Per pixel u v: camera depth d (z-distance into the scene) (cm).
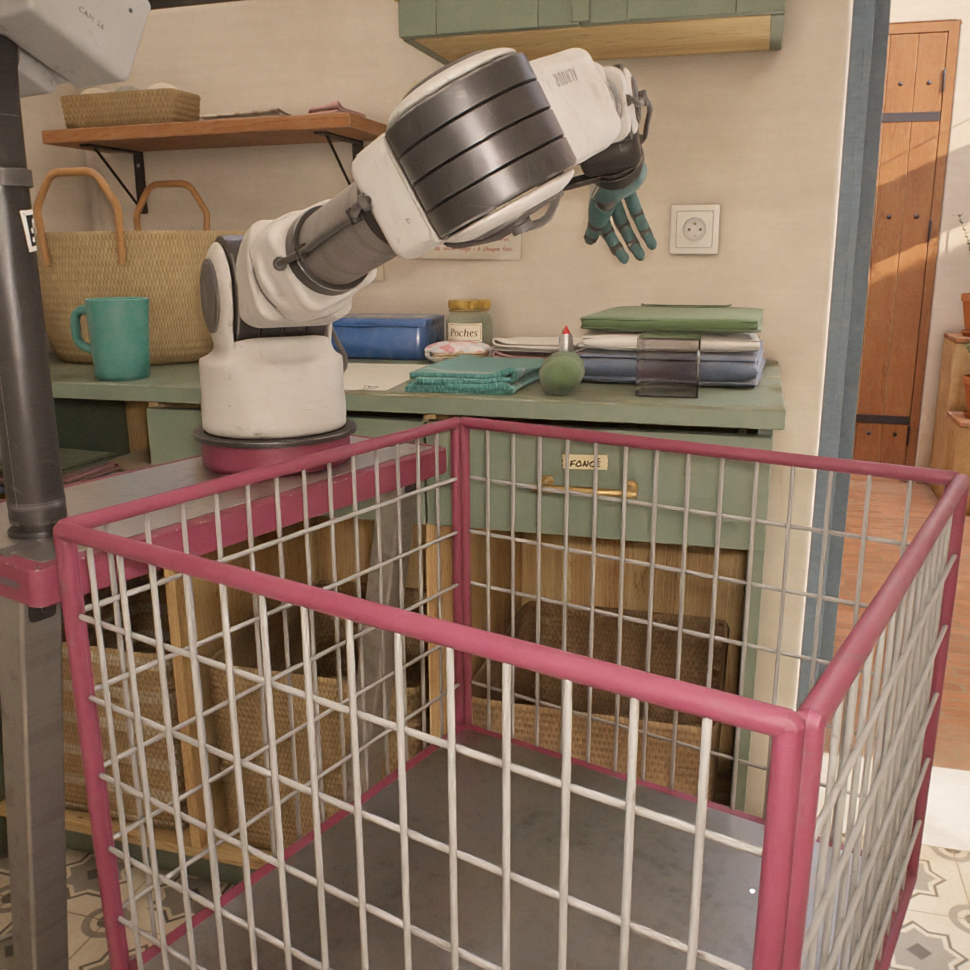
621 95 85.4
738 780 126.0
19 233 69.0
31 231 70.1
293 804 151.9
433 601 132.8
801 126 149.5
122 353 137.3
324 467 96.8
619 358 130.8
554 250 165.6
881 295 424.4
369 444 92.0
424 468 104.6
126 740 158.9
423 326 160.0
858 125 167.3
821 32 145.4
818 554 187.6
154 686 154.1
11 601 70.5
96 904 157.5
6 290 69.2
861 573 83.7
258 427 93.2
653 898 82.7
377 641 115.6
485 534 106.9
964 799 186.0
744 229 155.7
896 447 438.1
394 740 143.0
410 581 188.6
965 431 378.3
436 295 173.8
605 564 175.8
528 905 81.9
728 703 38.5
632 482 117.8
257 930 62.1
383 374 142.8
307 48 169.6
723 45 144.2
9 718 74.7
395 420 125.4
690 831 41.4
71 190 183.6
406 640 185.3
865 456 443.1
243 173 179.0
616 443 94.5
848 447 188.4
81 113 167.8
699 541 117.4
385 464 99.6
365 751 99.1
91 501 85.0
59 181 180.2
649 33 136.3
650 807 96.4
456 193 58.2
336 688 143.6
